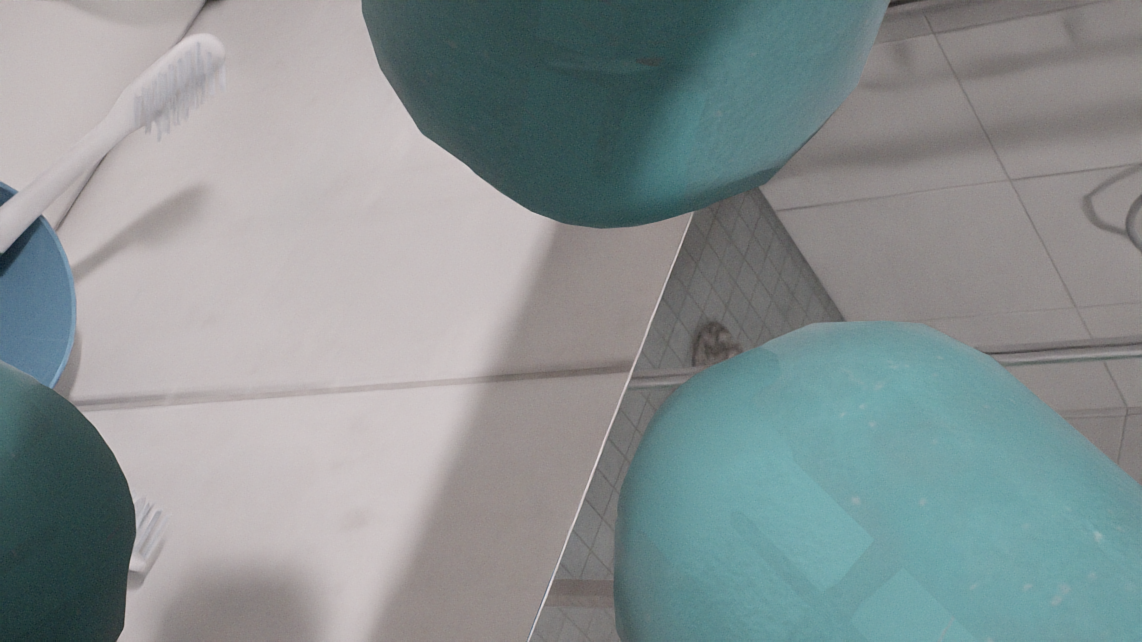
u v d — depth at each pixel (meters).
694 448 0.082
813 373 0.082
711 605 0.079
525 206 0.081
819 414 0.080
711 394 0.084
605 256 0.432
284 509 0.431
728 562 0.079
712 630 0.079
